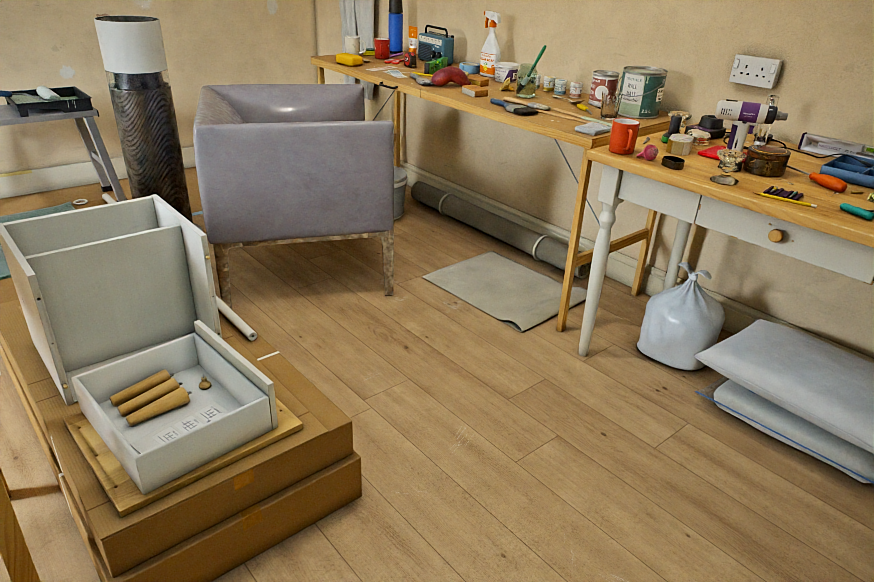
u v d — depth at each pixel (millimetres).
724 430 2004
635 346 2404
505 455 1865
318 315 2509
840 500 1770
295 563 1520
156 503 1338
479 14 3071
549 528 1639
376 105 3922
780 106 2166
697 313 2191
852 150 1971
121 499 1321
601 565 1549
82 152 3596
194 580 1434
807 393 1855
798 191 1715
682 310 2204
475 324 2496
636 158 1932
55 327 1639
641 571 1540
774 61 2110
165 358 1651
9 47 3210
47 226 1722
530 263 2994
